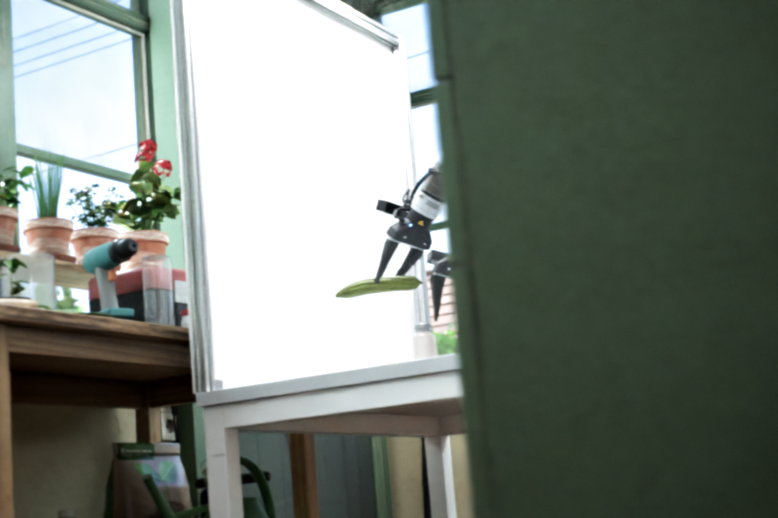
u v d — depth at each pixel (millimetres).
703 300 896
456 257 993
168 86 3879
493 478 955
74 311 2744
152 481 2886
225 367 2910
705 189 904
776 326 870
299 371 3161
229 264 2986
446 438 3624
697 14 922
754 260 882
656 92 930
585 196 946
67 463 3360
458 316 986
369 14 4979
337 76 3554
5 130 3373
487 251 979
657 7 937
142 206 3511
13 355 2890
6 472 2429
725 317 887
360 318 3450
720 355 886
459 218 995
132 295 3113
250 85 3181
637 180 929
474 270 982
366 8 4986
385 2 4948
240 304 2998
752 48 900
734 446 874
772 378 867
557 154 961
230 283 2978
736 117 900
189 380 3466
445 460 3598
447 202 1002
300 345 3183
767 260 878
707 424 884
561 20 972
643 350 912
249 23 3222
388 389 2597
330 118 3485
